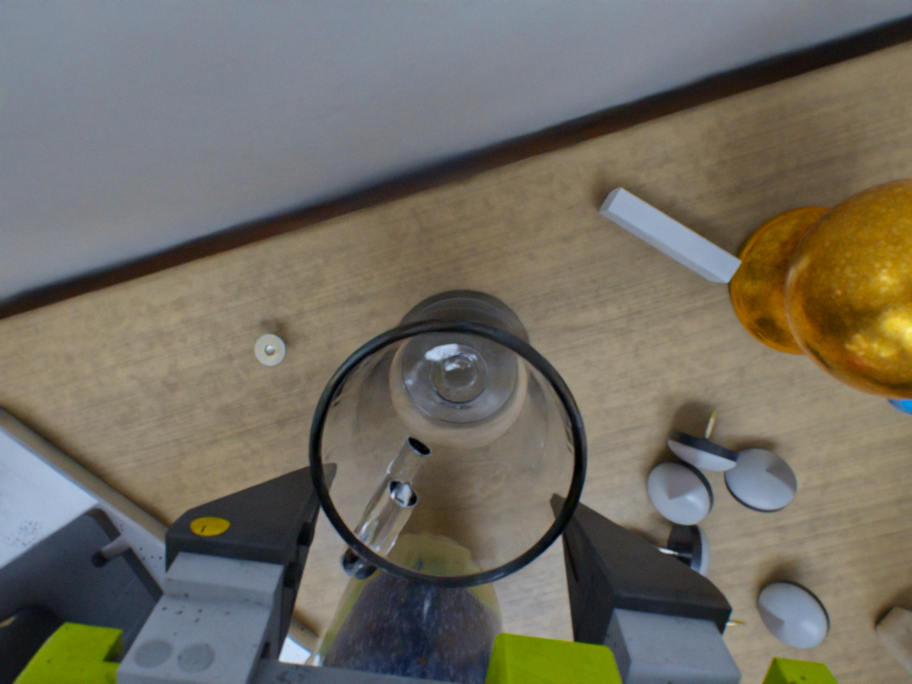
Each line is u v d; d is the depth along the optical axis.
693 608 0.135
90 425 0.332
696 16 0.198
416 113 0.216
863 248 0.205
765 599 0.312
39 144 0.144
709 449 0.282
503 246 0.305
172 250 0.369
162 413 0.329
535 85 0.226
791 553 0.318
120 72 0.120
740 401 0.309
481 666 0.215
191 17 0.107
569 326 0.309
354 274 0.312
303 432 0.325
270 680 0.116
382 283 0.312
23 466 0.321
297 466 0.328
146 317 0.322
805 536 0.317
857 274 0.205
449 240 0.307
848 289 0.207
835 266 0.211
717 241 0.299
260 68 0.137
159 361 0.325
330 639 0.232
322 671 0.119
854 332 0.208
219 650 0.115
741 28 0.231
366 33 0.135
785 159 0.292
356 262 0.311
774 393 0.307
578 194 0.300
